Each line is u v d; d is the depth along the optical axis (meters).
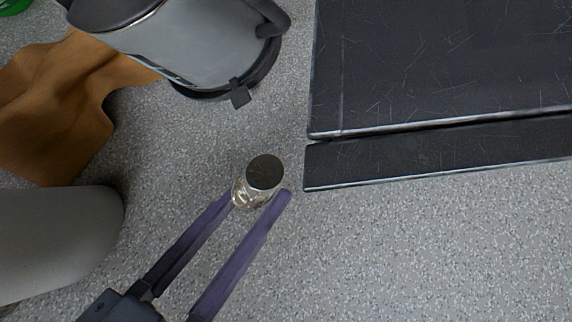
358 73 0.232
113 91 0.507
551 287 0.384
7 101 0.479
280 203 0.296
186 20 0.372
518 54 0.238
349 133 0.214
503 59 0.236
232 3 0.447
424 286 0.386
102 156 0.461
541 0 0.260
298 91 0.503
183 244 0.255
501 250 0.402
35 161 0.443
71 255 0.361
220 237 0.413
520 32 0.246
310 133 0.213
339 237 0.411
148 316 0.199
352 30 0.249
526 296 0.381
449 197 0.431
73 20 0.325
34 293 0.345
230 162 0.455
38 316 0.378
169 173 0.449
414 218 0.420
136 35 0.342
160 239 0.412
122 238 0.413
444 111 0.219
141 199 0.434
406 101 0.222
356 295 0.383
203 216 0.274
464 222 0.417
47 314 0.378
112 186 0.442
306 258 0.401
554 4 0.258
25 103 0.425
